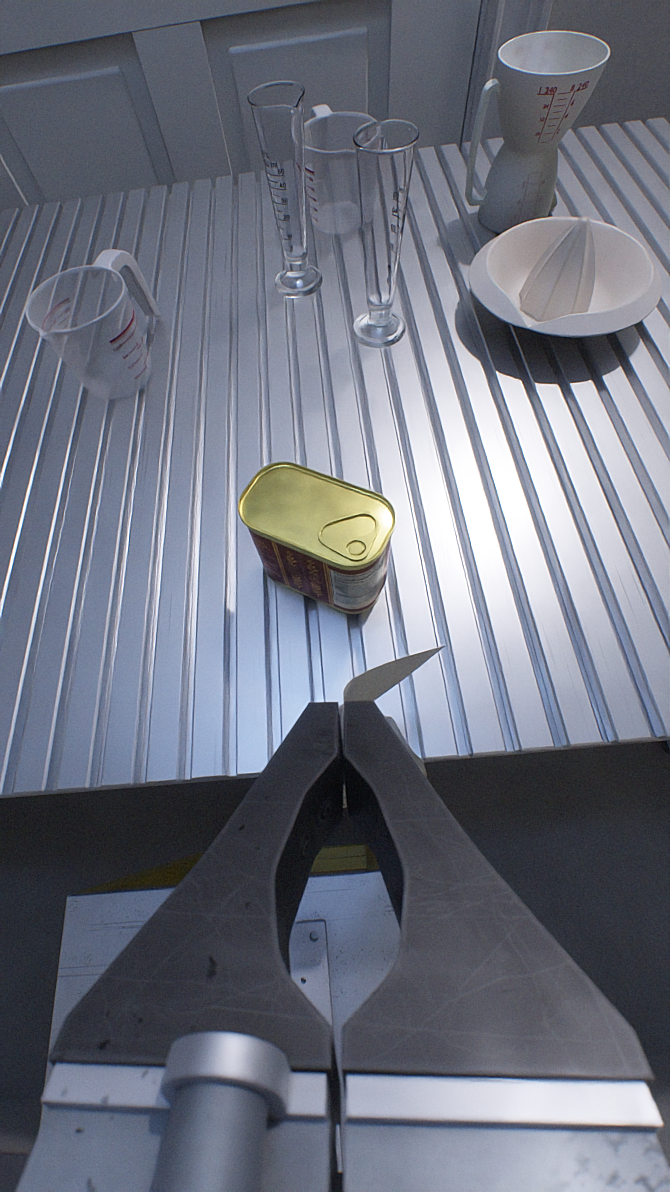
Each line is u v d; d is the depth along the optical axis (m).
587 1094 0.058
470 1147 0.056
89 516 0.406
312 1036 0.065
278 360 0.467
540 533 0.374
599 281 0.456
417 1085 0.060
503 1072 0.060
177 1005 0.069
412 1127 0.058
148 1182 0.055
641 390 0.415
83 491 0.416
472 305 0.478
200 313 0.509
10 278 0.571
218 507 0.396
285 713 0.318
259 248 0.573
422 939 0.075
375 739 0.116
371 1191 0.054
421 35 0.655
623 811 0.884
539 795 0.908
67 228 0.610
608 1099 0.057
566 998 0.066
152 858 0.917
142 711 0.333
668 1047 0.738
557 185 0.567
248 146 0.756
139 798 0.967
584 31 0.662
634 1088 0.058
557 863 0.858
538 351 0.443
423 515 0.377
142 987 0.072
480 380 0.433
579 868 0.851
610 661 0.315
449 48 0.669
